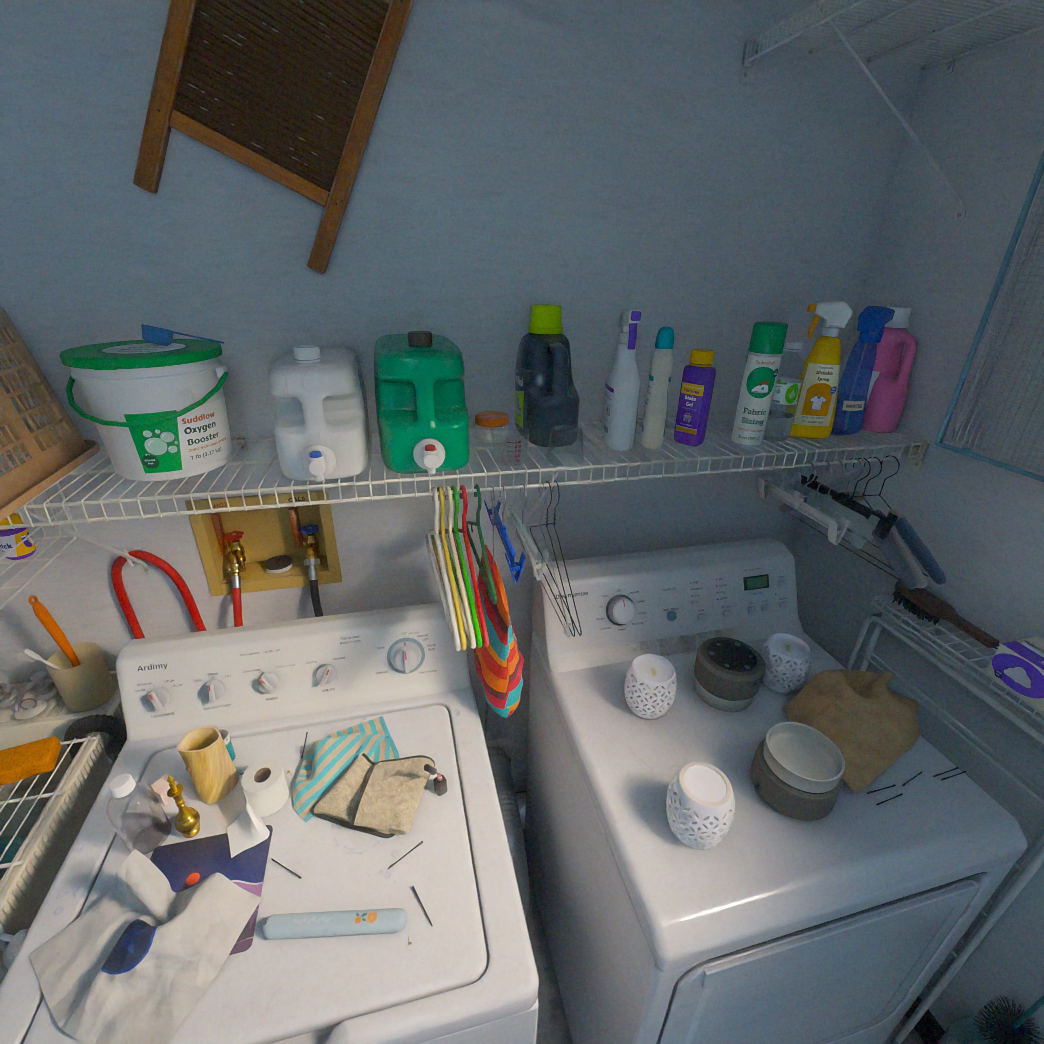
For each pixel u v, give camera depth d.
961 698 1.162
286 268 0.998
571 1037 1.296
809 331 1.099
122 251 0.927
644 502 1.429
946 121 1.082
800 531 1.593
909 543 1.141
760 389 1.060
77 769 1.010
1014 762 1.067
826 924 0.830
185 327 0.999
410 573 1.350
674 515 1.473
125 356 0.798
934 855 0.839
